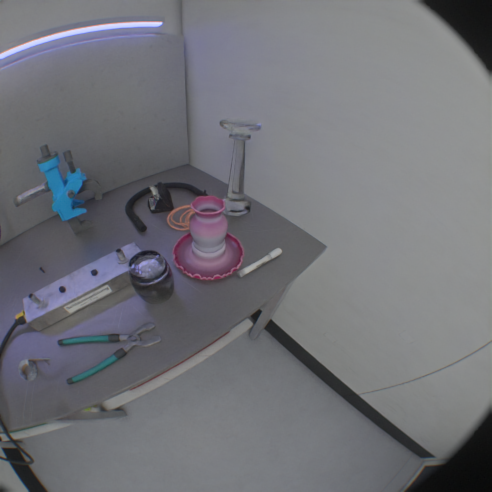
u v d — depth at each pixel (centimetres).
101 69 44.9
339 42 23.0
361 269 52.9
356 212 47.4
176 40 49.5
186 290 46.9
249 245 56.9
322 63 30.7
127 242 58.0
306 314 84.2
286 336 107.6
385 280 46.3
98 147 64.8
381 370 54.3
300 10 21.4
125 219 65.6
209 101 68.4
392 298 45.5
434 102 15.5
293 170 58.3
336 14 16.6
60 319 39.1
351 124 36.1
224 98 62.2
